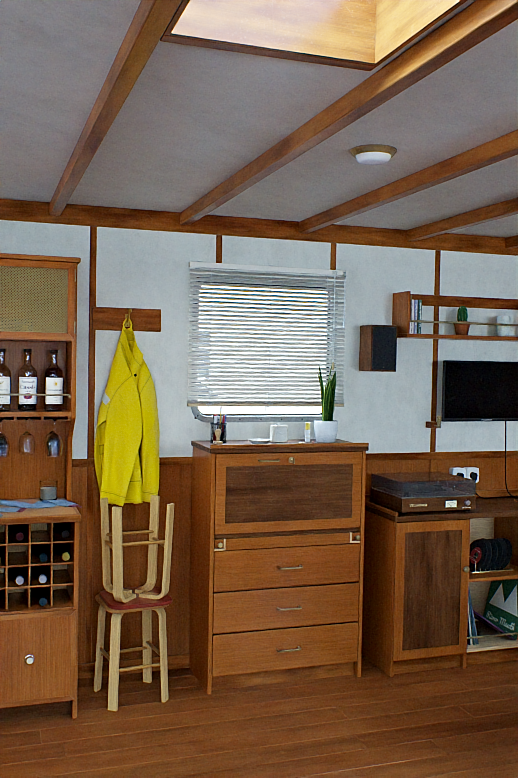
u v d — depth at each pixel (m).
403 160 2.942
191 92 2.240
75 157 2.802
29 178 3.354
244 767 3.151
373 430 4.456
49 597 3.604
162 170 3.168
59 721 3.520
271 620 3.921
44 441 3.885
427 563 4.107
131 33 1.765
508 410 4.599
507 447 4.731
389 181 3.284
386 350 4.291
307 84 2.158
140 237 4.018
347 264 4.372
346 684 3.985
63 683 3.513
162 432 4.089
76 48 1.938
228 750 3.287
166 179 3.325
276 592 3.924
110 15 1.748
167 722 3.530
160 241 4.050
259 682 3.956
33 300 3.605
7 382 3.660
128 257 4.003
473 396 4.524
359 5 1.948
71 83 2.185
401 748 3.332
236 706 3.707
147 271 4.035
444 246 4.530
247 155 2.913
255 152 2.869
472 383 4.519
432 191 3.458
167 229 4.039
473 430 4.655
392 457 4.486
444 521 4.132
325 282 4.285
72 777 3.052
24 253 3.849
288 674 4.003
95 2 1.686
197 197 3.679
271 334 4.206
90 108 2.400
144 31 1.678
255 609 3.893
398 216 4.057
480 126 2.507
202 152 2.883
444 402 4.469
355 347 4.404
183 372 4.111
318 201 3.718
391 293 4.460
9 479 3.841
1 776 3.049
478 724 3.568
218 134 2.650
